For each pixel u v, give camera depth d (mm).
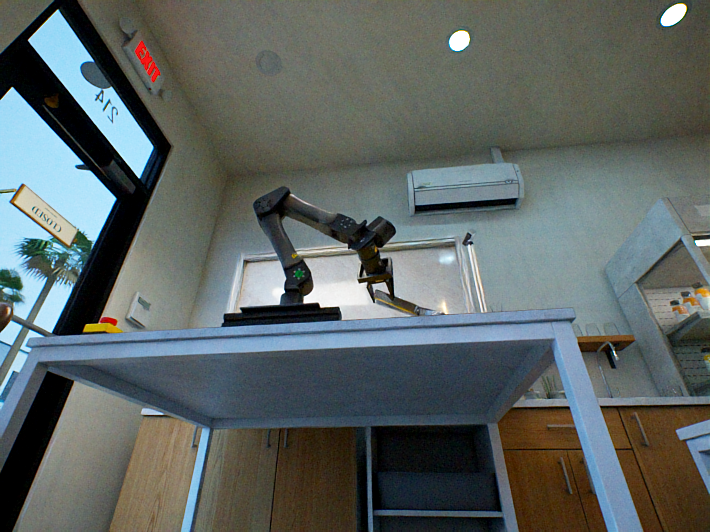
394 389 1197
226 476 1707
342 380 1118
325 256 2089
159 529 1624
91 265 1933
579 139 3129
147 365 1020
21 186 1521
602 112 2914
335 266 2040
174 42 2511
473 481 1532
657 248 1974
